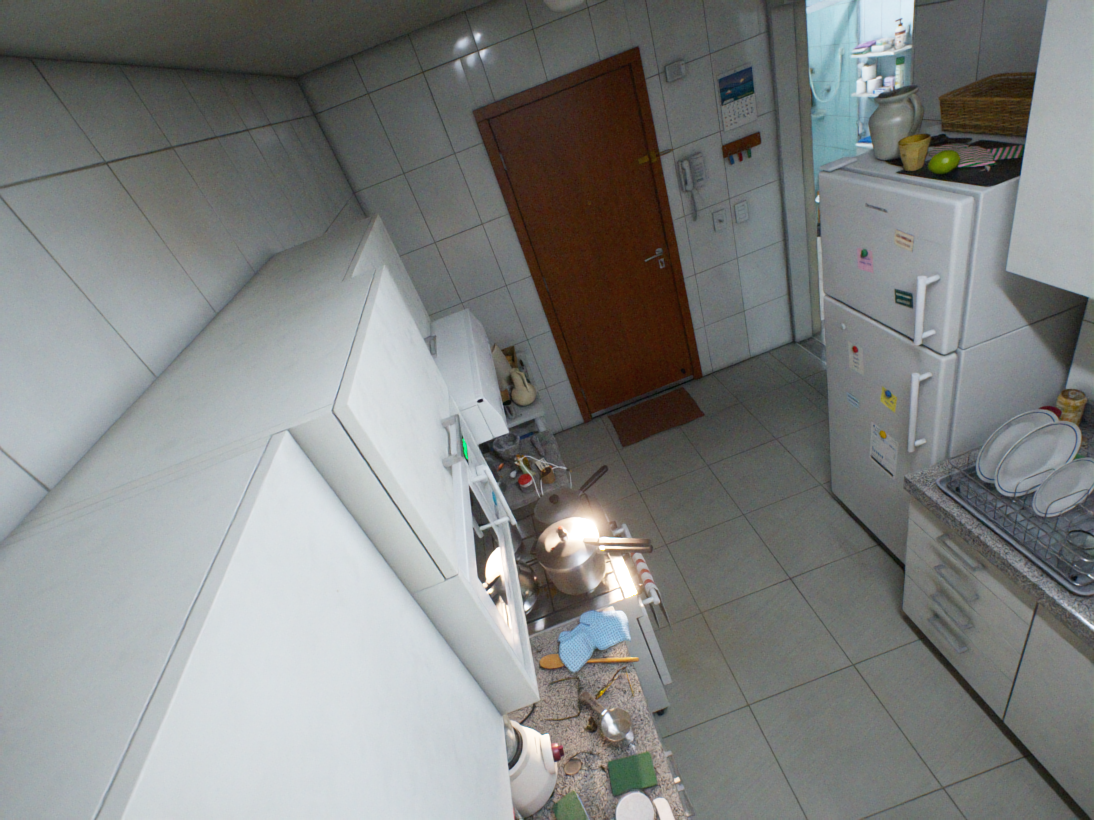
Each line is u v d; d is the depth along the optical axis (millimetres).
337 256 1255
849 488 2530
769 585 2545
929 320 1628
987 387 1730
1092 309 1556
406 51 2709
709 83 3051
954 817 1716
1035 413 1473
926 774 1822
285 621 456
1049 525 1470
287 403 639
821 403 3424
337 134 2831
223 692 364
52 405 702
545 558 1750
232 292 1266
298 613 477
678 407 3842
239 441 595
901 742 1912
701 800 1960
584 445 3840
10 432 636
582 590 1775
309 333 837
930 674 2051
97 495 598
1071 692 1423
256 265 1445
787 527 2769
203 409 712
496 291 3422
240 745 361
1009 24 1772
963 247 1446
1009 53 1806
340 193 2669
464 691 799
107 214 946
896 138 1673
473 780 709
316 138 2617
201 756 329
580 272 3465
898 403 1927
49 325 744
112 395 804
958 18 1928
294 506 537
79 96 992
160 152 1191
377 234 1449
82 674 368
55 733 332
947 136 1713
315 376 681
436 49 2729
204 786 323
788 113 3187
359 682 531
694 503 3092
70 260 824
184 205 1205
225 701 362
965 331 1597
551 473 2241
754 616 2448
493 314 3495
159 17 961
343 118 2800
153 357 921
